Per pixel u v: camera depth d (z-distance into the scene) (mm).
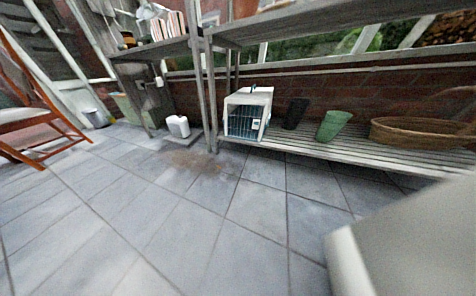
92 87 1683
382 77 701
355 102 817
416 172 476
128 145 1245
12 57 873
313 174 742
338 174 728
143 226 564
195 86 1294
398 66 643
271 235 495
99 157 1097
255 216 562
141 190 743
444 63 581
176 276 417
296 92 929
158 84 1271
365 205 565
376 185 647
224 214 581
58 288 415
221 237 503
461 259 143
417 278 172
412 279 177
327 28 581
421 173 471
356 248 275
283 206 591
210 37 504
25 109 946
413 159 533
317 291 367
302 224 520
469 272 136
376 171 725
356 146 641
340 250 312
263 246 468
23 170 1017
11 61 890
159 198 685
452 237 153
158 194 708
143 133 1474
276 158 894
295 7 360
